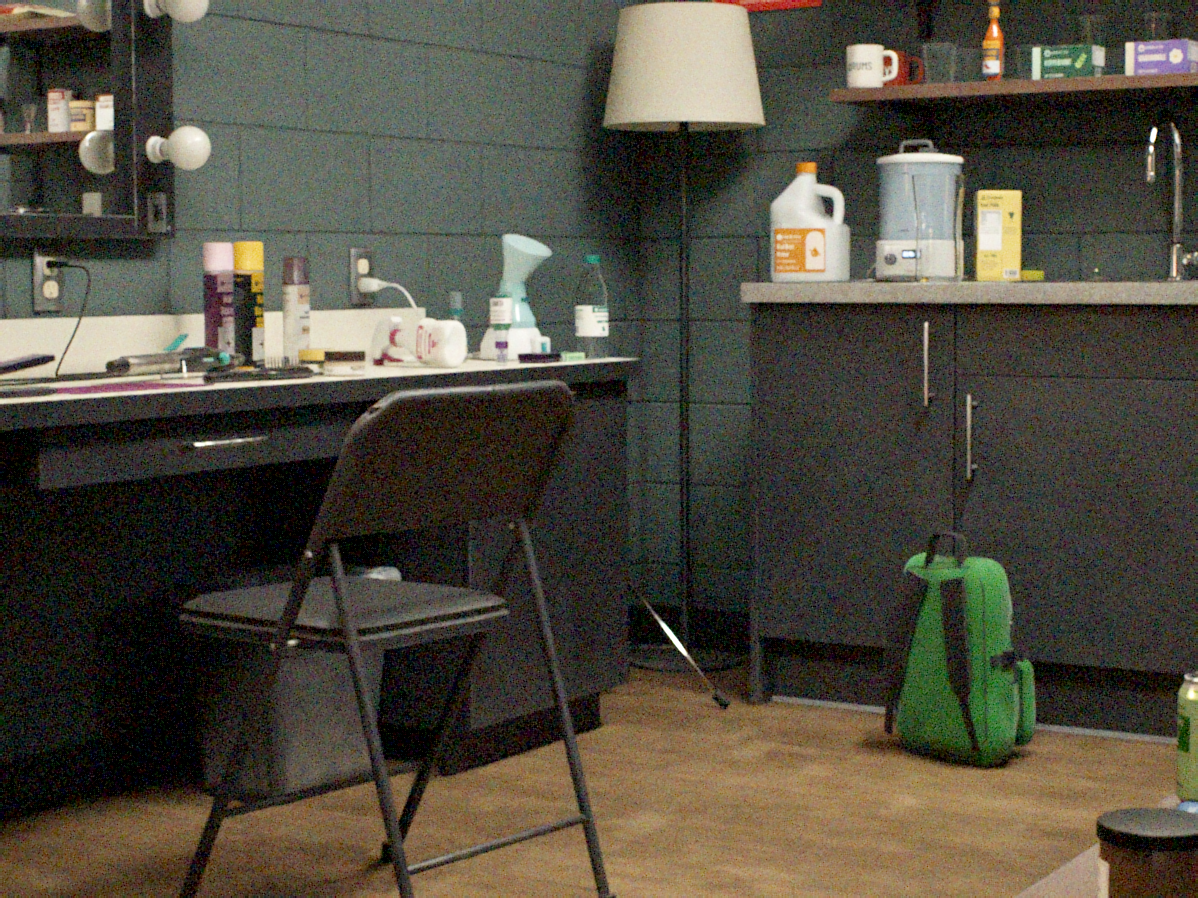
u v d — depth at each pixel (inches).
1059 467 172.96
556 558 169.25
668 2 214.68
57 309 152.03
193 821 149.31
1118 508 170.66
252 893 131.83
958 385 176.97
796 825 147.60
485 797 156.00
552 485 168.40
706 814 150.77
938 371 177.80
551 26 203.37
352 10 178.64
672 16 199.14
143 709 161.11
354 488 116.38
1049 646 174.41
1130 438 169.77
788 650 189.62
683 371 207.10
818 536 184.51
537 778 161.82
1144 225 191.34
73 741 155.21
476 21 193.30
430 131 188.22
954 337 176.98
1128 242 192.20
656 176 216.74
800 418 184.64
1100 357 170.59
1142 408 169.11
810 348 183.70
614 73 203.32
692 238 215.09
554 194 204.84
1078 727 176.27
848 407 182.24
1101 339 170.45
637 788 158.52
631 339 217.45
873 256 205.10
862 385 181.43
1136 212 191.64
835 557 183.81
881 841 143.27
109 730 158.21
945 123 200.42
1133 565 170.33
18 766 150.64
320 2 175.18
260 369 143.90
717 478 215.46
